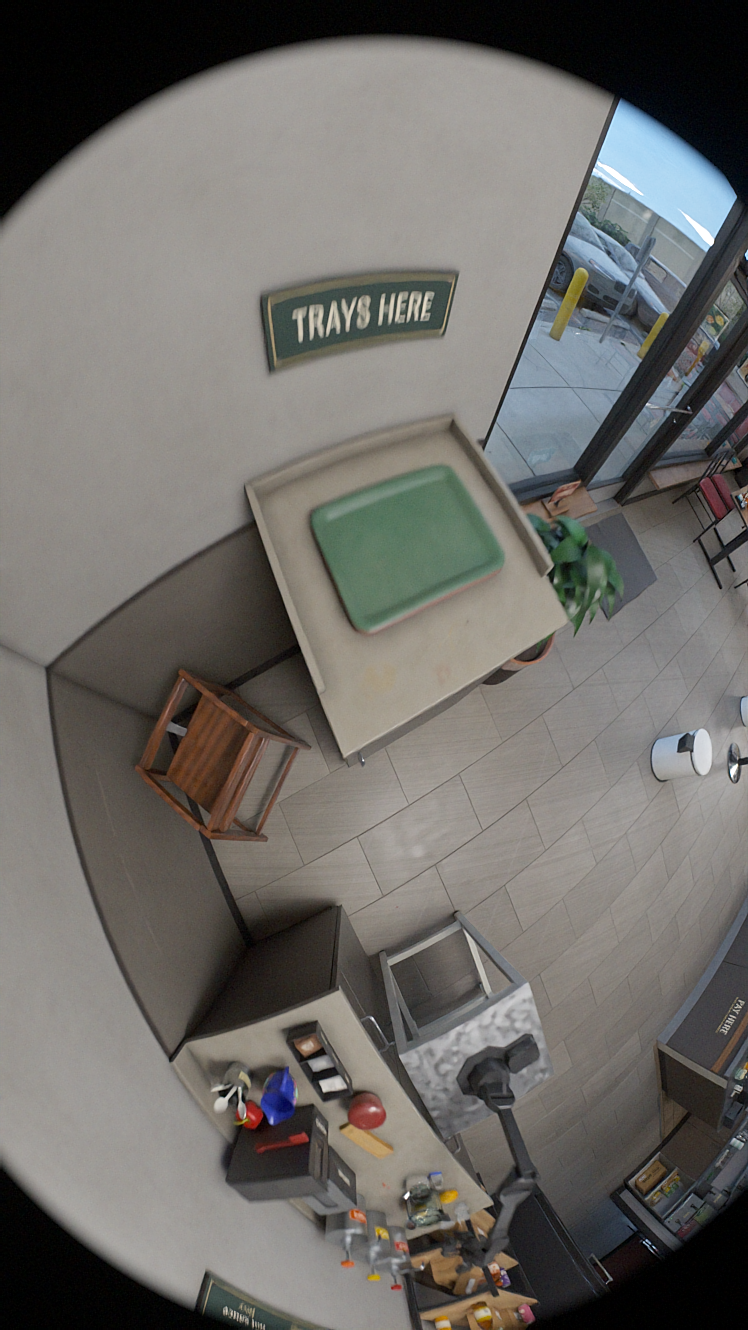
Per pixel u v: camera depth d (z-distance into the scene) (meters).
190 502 0.696
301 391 0.607
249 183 0.177
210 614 1.130
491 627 0.782
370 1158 0.612
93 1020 0.413
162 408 0.456
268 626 1.445
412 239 0.362
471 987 1.584
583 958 1.653
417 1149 0.632
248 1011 0.807
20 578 0.469
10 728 0.518
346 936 1.280
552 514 1.660
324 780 1.745
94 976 0.499
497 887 1.713
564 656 2.020
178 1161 0.317
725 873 1.844
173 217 0.169
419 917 1.649
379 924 1.624
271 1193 0.353
